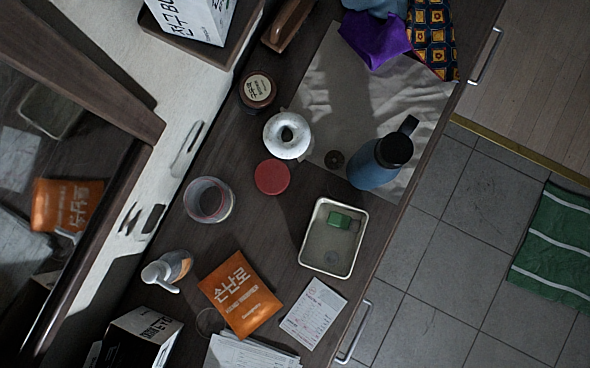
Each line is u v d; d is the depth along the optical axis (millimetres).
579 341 1669
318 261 838
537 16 1768
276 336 831
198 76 674
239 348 825
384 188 851
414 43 859
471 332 1672
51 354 641
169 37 435
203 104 761
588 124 1733
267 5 845
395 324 1675
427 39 869
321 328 832
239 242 844
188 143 785
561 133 1731
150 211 763
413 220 1705
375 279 1688
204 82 712
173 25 412
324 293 836
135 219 709
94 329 778
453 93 867
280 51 839
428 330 1673
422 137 859
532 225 1693
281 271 840
